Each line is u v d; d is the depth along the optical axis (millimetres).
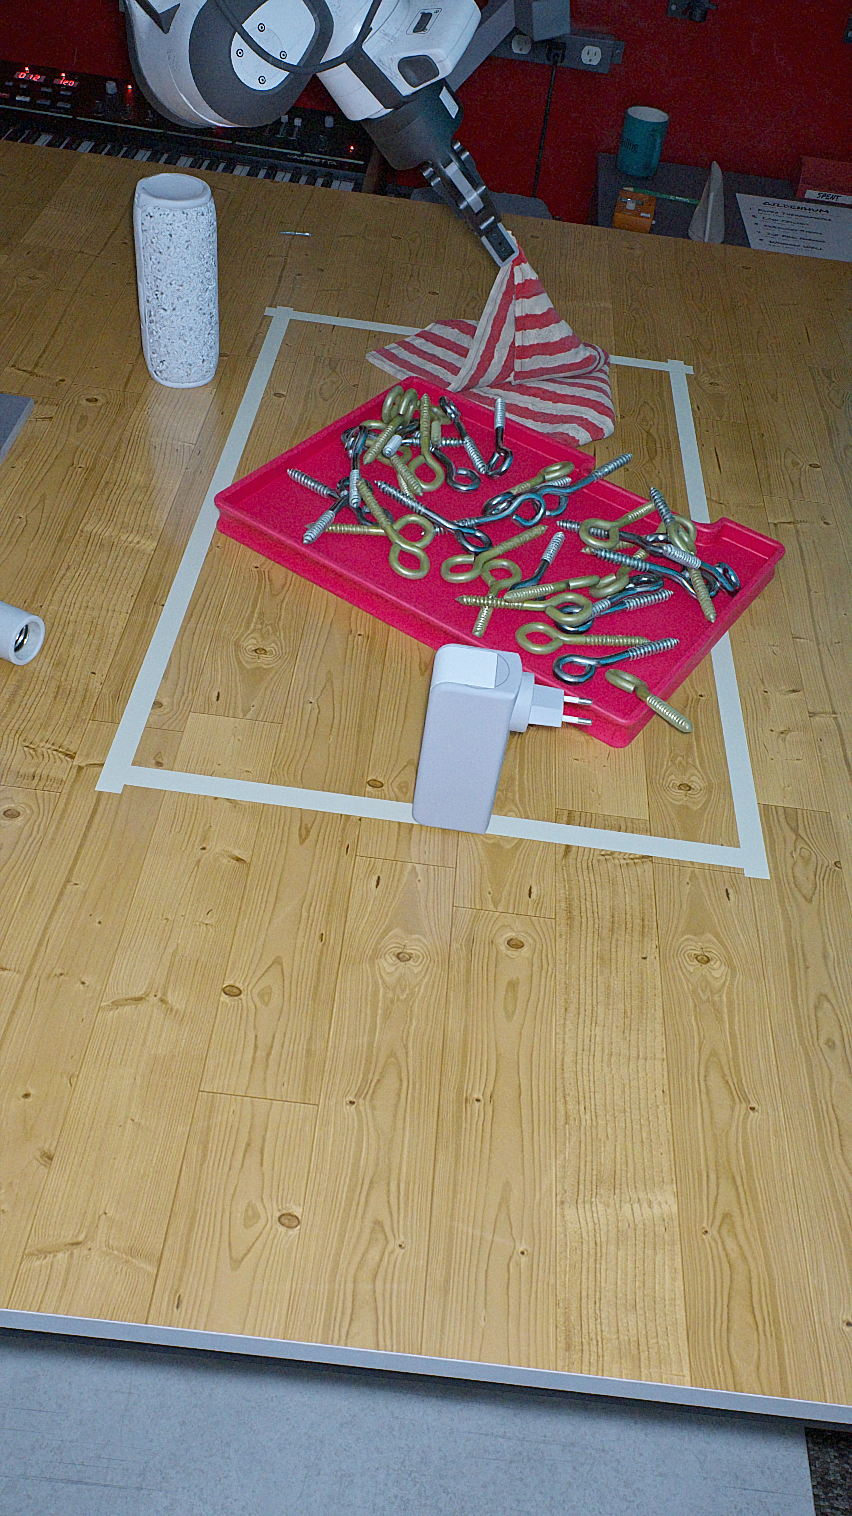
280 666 898
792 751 896
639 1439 1157
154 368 1138
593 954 749
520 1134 661
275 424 1125
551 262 1434
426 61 900
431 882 774
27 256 1297
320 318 1275
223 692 873
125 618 916
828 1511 1345
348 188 2015
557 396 1179
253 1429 1127
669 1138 669
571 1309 600
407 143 971
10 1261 586
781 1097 695
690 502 1112
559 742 876
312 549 952
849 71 2136
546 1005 720
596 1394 630
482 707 720
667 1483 1134
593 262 1447
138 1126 640
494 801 799
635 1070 696
